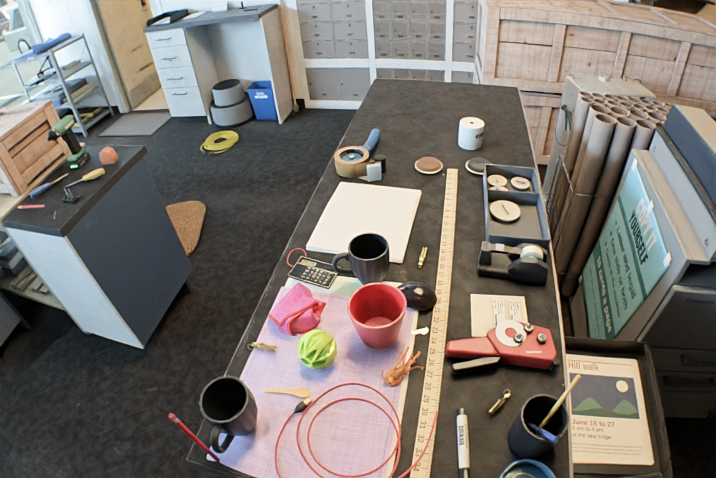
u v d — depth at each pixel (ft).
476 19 9.521
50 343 6.234
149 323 5.905
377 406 2.284
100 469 4.606
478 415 2.201
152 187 5.743
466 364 2.355
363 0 9.820
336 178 4.059
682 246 2.937
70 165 5.118
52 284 5.203
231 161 10.313
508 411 2.197
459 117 4.896
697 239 2.979
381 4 9.803
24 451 4.688
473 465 1.985
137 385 5.636
